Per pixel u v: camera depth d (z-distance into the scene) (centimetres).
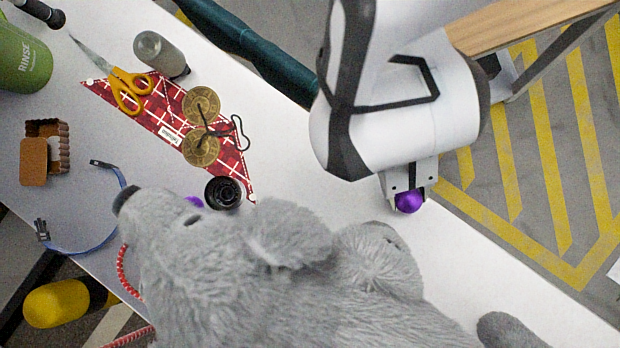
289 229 39.4
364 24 32.7
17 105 92.1
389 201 74.0
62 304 129.4
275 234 38.1
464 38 79.8
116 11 89.9
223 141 85.7
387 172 65.9
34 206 90.7
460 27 80.0
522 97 155.0
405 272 50.4
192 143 86.0
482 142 156.2
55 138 90.6
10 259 187.0
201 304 37.3
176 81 87.6
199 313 36.7
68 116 90.5
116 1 90.0
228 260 37.7
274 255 37.7
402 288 48.2
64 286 133.7
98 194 88.9
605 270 149.2
